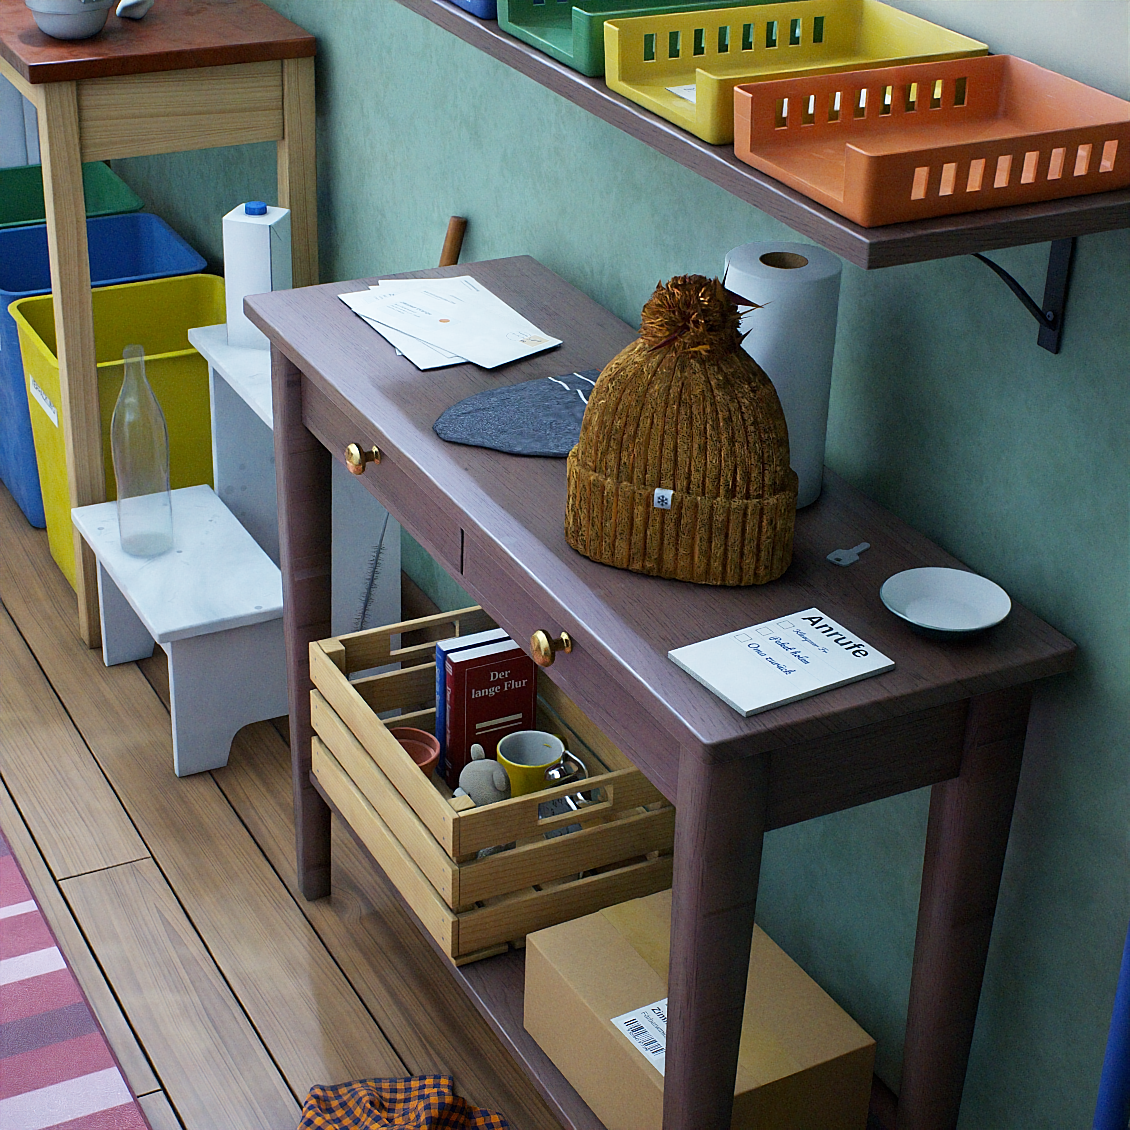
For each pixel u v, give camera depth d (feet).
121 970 8.716
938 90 6.010
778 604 6.097
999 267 5.656
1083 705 6.075
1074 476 5.918
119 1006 8.575
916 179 5.321
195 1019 8.468
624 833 7.840
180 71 9.868
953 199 5.097
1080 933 6.290
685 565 6.151
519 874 7.689
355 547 9.837
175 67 9.780
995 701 5.995
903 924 7.135
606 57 5.932
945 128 5.709
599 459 6.162
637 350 6.050
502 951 7.817
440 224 9.383
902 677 5.767
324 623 8.559
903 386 6.551
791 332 6.329
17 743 10.141
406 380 7.397
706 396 5.962
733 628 5.969
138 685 10.629
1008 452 6.157
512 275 8.315
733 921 5.893
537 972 7.283
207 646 9.699
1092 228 5.251
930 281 6.329
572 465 6.229
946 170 5.392
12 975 8.634
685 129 5.646
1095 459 5.826
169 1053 8.291
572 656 6.356
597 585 6.160
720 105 5.489
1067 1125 6.531
